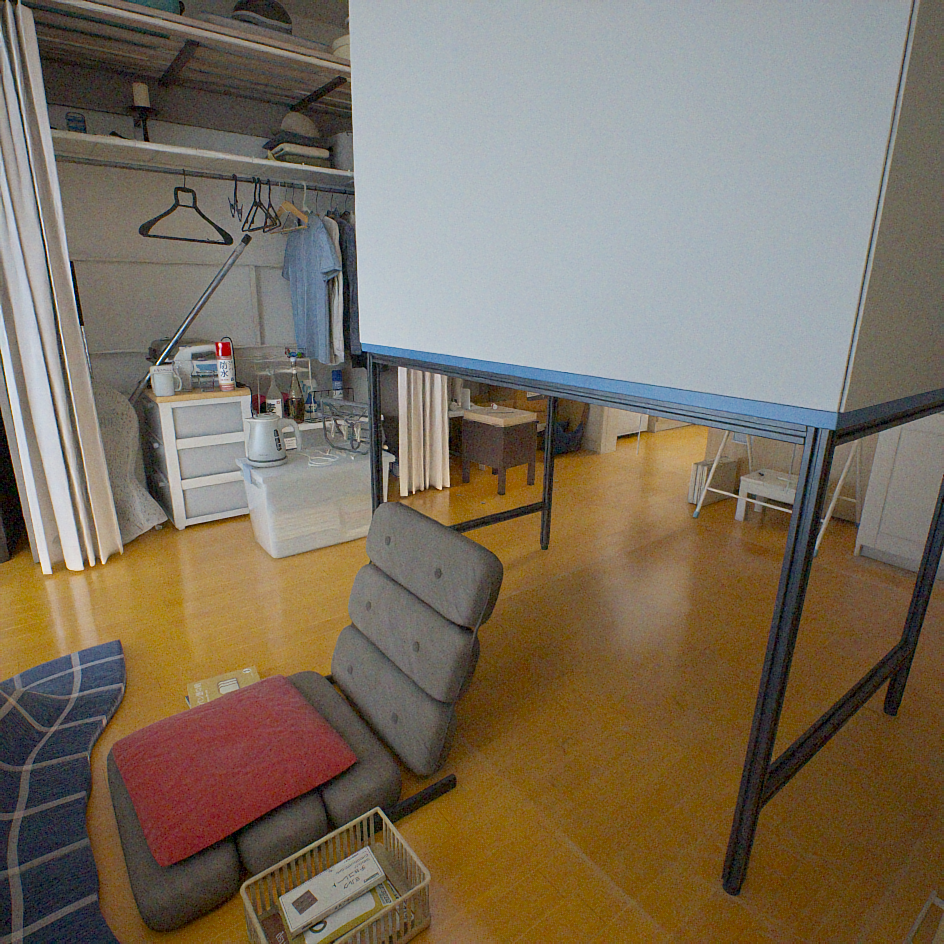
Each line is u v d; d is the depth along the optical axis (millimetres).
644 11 883
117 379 2835
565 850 1128
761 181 791
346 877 966
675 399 960
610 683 1628
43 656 1700
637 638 1847
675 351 939
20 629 1834
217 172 2840
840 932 978
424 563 1321
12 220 1882
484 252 1266
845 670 1694
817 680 1648
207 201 2888
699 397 925
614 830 1172
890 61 656
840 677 1662
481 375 1379
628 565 2355
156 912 930
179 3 2130
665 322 945
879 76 667
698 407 940
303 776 1123
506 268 1219
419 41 1324
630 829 1175
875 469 2342
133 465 2484
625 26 912
